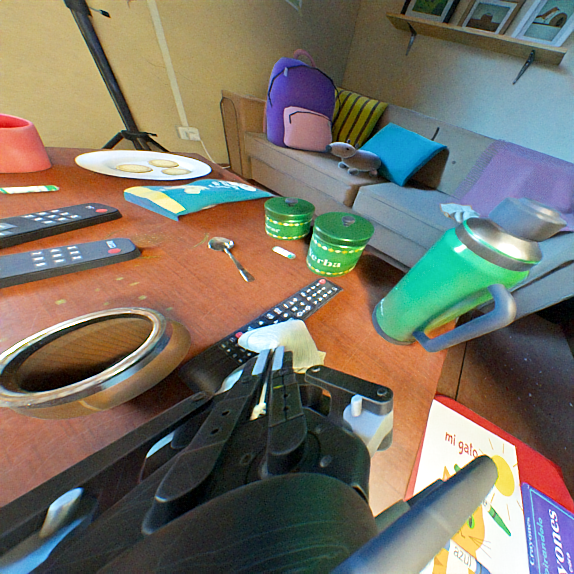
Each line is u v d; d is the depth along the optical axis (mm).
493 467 54
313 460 66
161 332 139
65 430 138
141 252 267
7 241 220
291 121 757
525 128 1086
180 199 324
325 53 1211
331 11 1086
